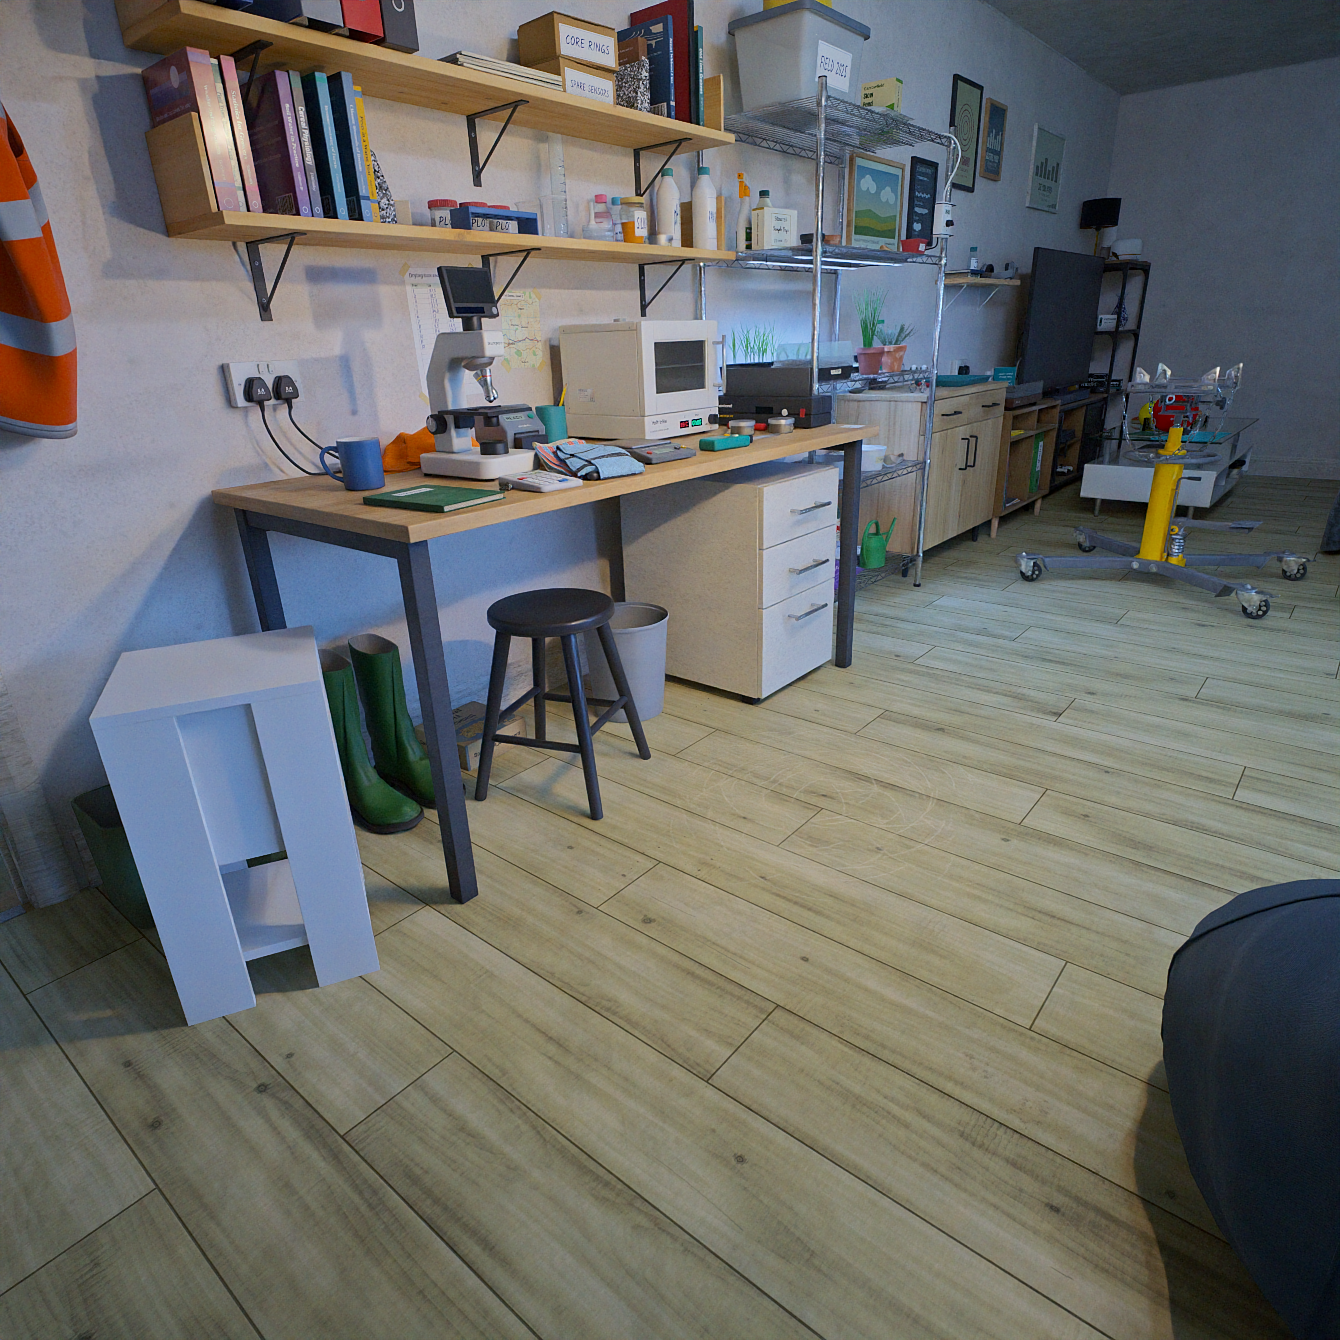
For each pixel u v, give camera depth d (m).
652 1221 1.038
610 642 2.011
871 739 2.235
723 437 2.048
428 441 1.926
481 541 2.323
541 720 2.223
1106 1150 1.105
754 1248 1.003
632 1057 1.275
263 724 1.256
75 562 1.598
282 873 1.586
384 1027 1.349
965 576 3.654
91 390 1.559
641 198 2.220
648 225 2.549
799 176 3.073
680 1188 1.077
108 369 1.573
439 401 1.782
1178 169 5.489
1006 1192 1.056
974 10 3.806
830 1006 1.357
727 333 2.949
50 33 1.408
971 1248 0.994
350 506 1.499
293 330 1.815
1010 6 3.918
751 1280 0.969
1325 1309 0.768
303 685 1.260
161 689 1.253
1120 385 5.855
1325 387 5.358
